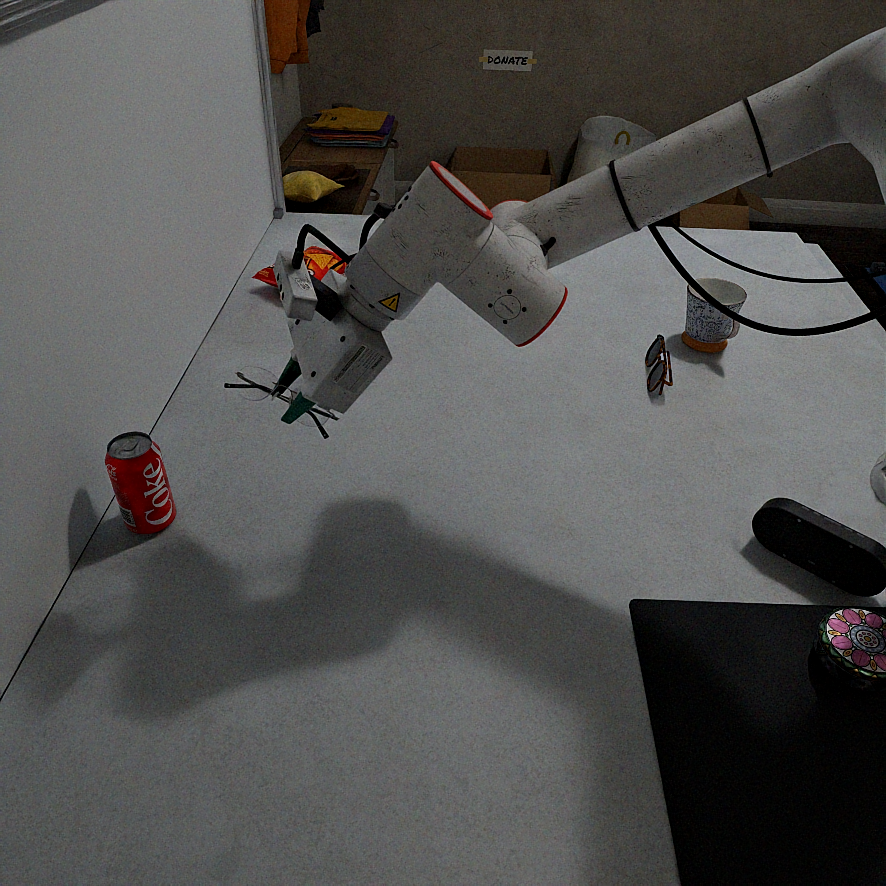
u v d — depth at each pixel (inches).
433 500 39.13
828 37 124.41
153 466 34.75
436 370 48.51
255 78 59.51
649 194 30.77
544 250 32.10
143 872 24.87
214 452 41.85
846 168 137.05
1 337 28.84
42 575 32.51
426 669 31.24
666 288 57.82
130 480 34.41
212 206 51.41
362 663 31.41
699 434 43.77
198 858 25.26
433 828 26.20
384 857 25.42
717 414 45.31
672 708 29.80
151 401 43.08
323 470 40.82
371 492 39.53
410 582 34.85
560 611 33.67
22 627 31.14
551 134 137.62
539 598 34.23
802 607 33.81
